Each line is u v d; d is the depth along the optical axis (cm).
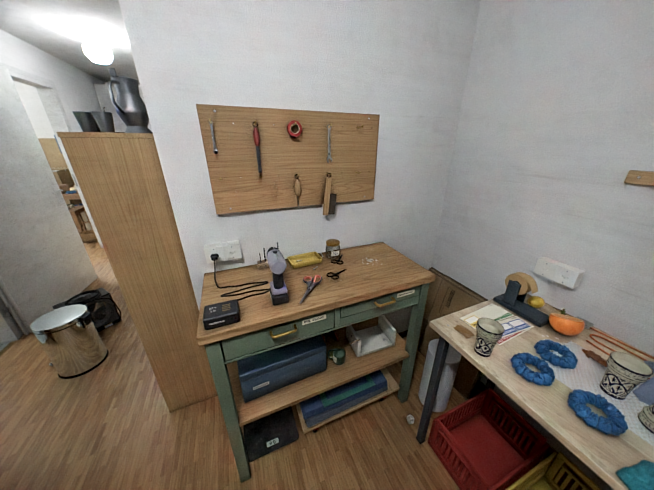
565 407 67.9
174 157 92.7
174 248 109.5
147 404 144.0
